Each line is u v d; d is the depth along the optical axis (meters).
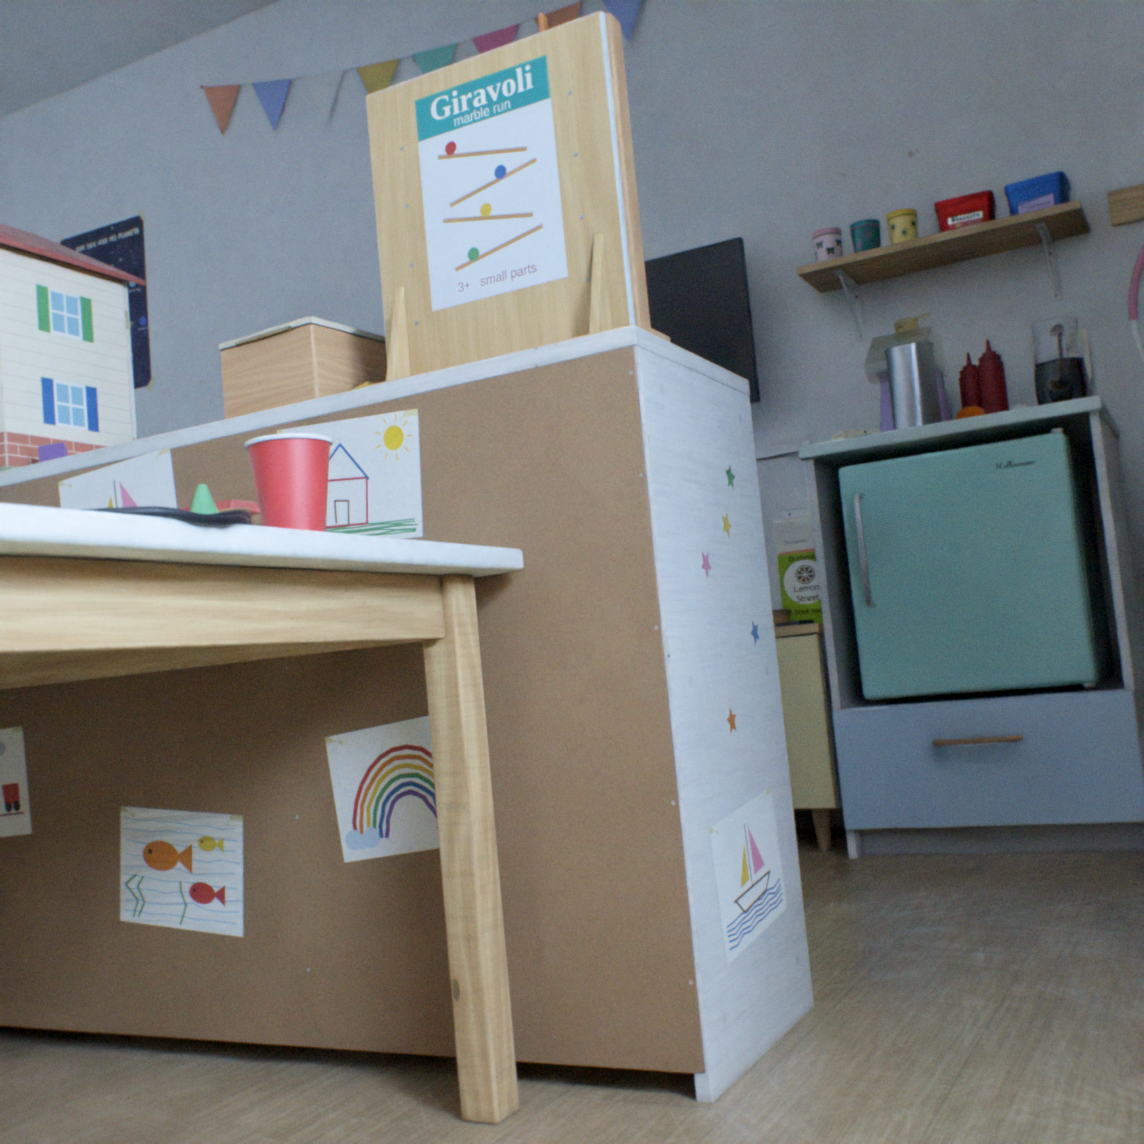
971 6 3.033
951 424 2.541
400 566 1.179
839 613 2.726
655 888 1.286
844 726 2.624
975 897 2.124
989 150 3.002
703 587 1.402
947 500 2.559
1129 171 2.856
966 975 1.641
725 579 1.468
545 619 1.357
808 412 3.187
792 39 3.241
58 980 1.684
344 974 1.465
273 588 1.072
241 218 4.098
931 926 1.940
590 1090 1.328
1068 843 2.468
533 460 1.370
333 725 1.485
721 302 3.176
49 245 2.027
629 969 1.296
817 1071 1.321
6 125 4.650
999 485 2.513
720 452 1.505
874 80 3.137
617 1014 1.301
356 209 3.880
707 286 3.195
